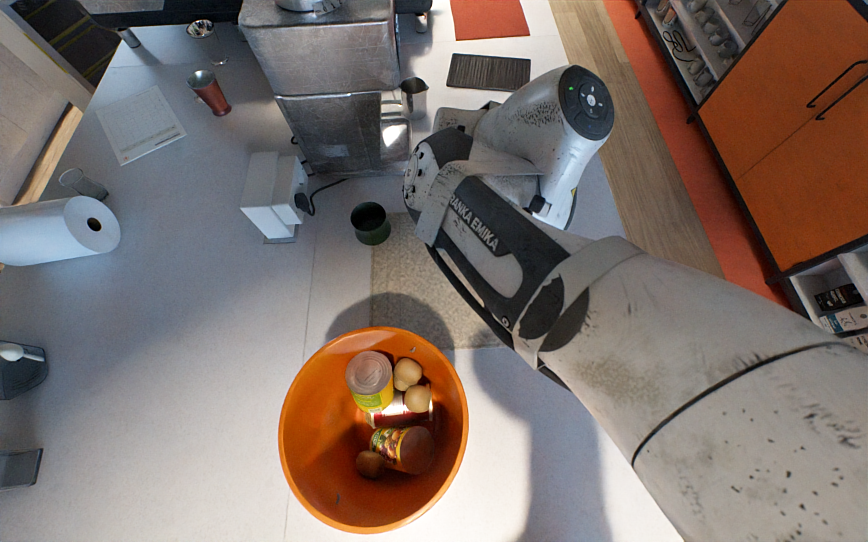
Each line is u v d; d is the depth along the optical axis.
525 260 0.186
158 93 1.124
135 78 1.162
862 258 1.418
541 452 0.671
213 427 0.703
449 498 0.643
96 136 1.052
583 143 0.292
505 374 0.734
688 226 1.915
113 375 0.751
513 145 0.339
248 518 0.637
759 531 0.110
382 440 0.598
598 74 2.450
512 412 0.702
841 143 1.404
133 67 1.186
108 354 0.770
